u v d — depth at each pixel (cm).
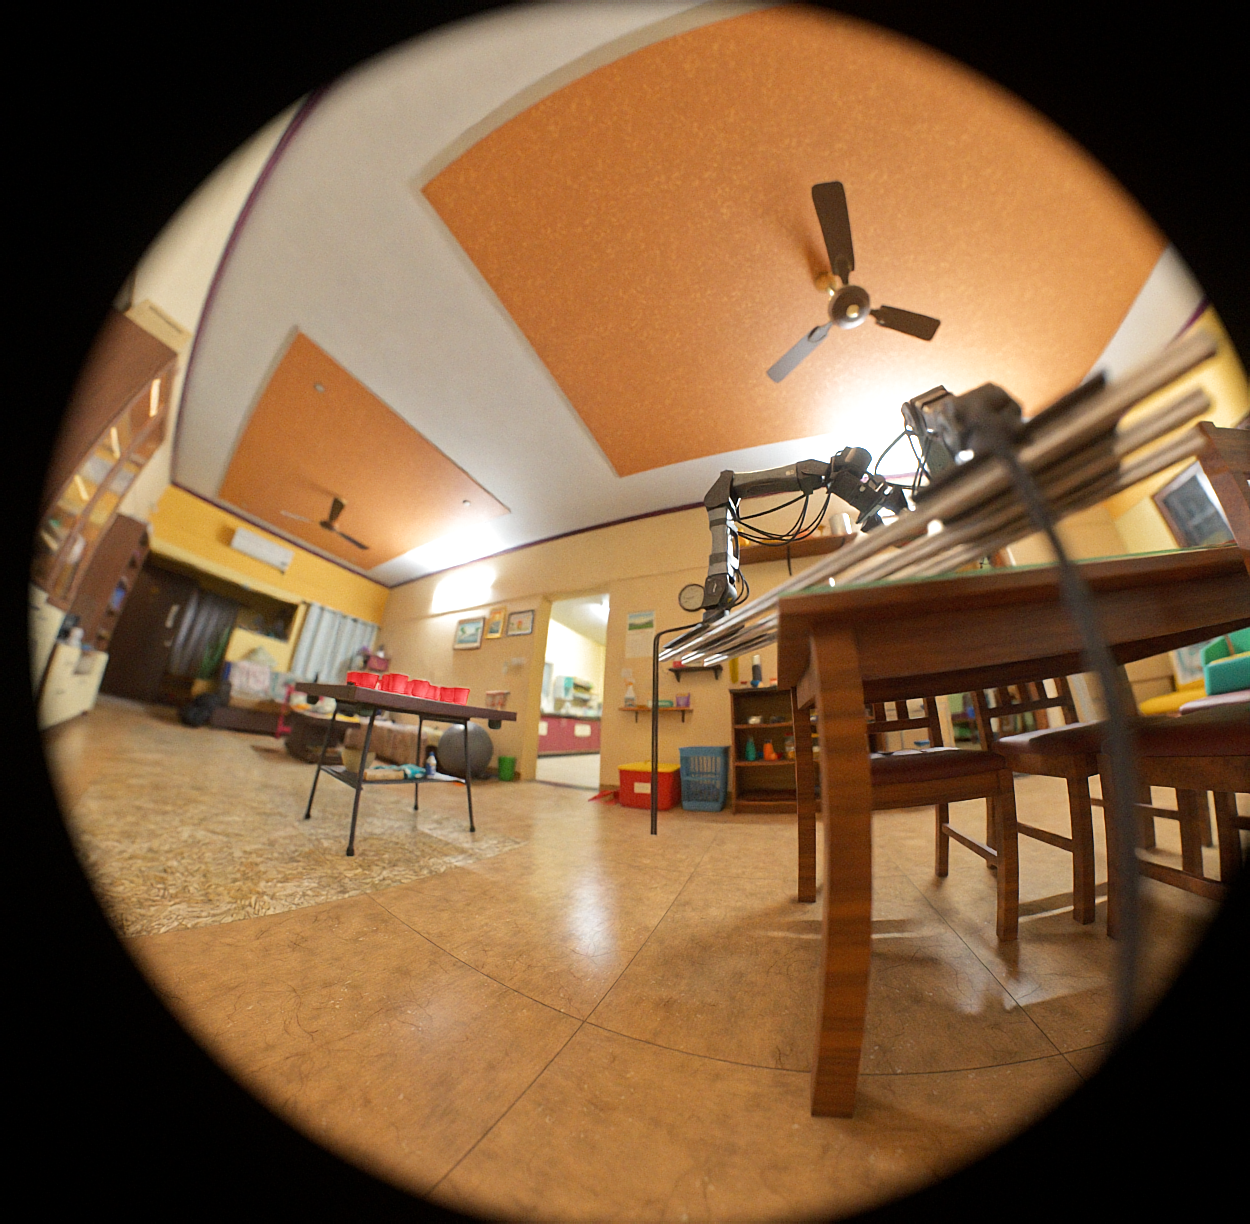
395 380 180.3
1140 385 8.7
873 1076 21.7
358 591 465.9
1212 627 31.2
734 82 51.3
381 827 113.7
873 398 201.6
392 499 305.6
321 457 230.4
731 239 117.2
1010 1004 24.4
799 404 217.0
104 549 97.5
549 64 43.4
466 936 57.0
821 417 225.7
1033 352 131.1
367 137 50.2
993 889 59.2
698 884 98.6
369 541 380.1
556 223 107.9
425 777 132.9
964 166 58.9
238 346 113.5
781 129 66.5
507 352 177.6
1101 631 9.4
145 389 47.2
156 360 47.2
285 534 339.5
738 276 135.9
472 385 197.6
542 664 361.9
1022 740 66.7
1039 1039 16.2
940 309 129.2
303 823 91.2
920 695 90.4
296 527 327.0
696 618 297.5
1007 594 32.0
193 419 144.2
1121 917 5.5
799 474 71.6
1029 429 16.0
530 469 287.7
